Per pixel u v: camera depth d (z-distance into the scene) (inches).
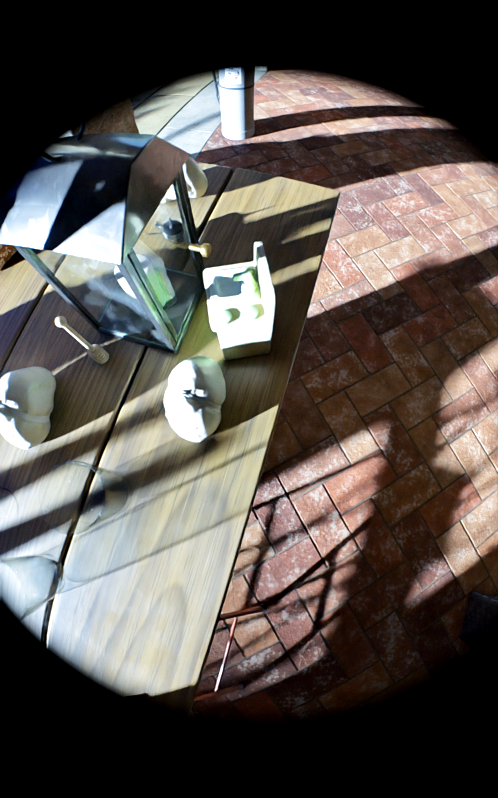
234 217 19.02
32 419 13.24
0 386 12.33
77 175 7.39
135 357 16.02
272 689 35.29
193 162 17.29
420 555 41.11
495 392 48.76
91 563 13.07
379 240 56.67
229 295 13.47
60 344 16.06
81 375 15.61
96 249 8.35
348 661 36.70
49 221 8.13
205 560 13.41
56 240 8.39
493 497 43.72
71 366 15.73
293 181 20.26
